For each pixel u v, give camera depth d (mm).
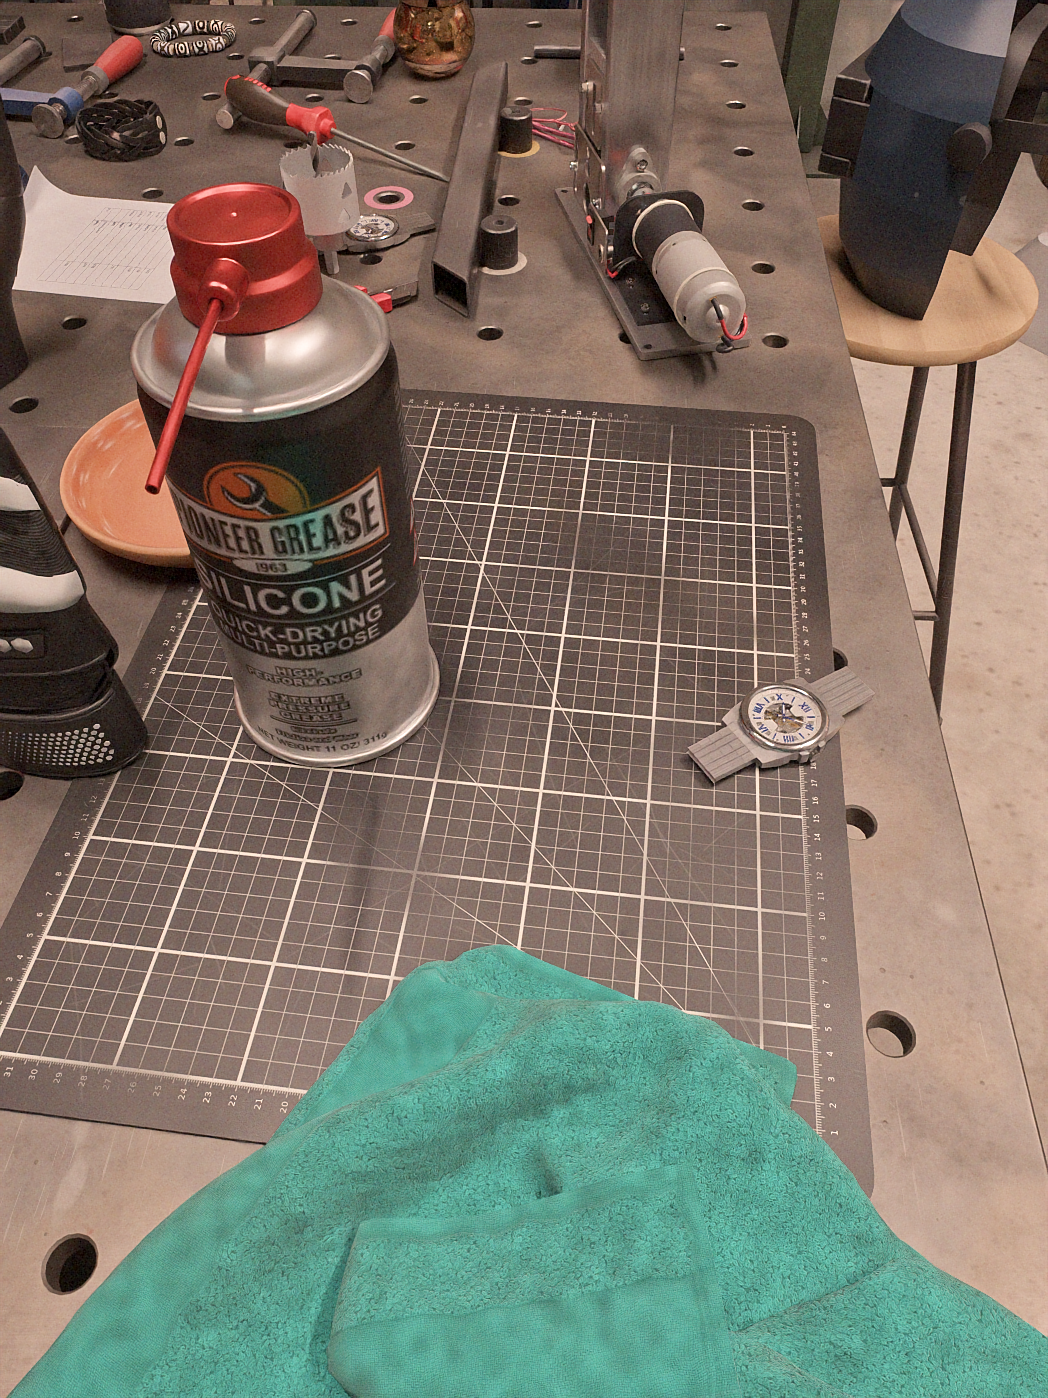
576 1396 307
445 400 691
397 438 405
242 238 337
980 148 988
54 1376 334
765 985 431
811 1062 411
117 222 854
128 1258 352
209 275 332
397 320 759
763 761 493
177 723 521
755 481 636
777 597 573
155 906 456
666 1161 357
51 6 1176
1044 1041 1287
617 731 515
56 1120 402
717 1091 364
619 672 540
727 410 687
